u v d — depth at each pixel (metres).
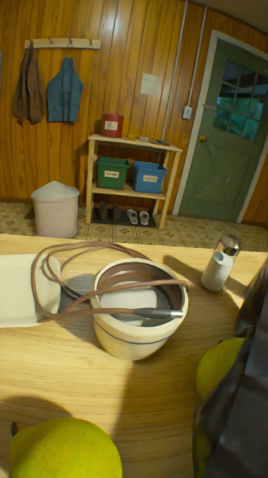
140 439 0.111
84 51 1.310
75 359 0.164
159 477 0.085
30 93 1.382
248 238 2.146
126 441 0.109
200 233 2.051
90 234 1.720
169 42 1.308
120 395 0.142
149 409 0.133
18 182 1.950
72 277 0.256
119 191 1.759
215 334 0.208
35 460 0.054
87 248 0.316
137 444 0.107
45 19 1.071
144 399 0.141
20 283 0.222
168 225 2.093
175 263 0.316
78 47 1.268
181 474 0.087
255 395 0.083
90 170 1.588
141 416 0.128
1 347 0.155
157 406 0.136
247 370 0.096
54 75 1.404
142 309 0.139
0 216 1.756
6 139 1.673
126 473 0.087
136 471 0.089
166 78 1.512
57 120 1.611
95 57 1.355
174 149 1.531
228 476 0.053
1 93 1.406
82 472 0.055
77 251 0.305
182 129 1.805
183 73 1.486
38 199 1.314
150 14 1.140
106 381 0.151
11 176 1.900
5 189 1.971
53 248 0.302
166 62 1.422
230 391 0.092
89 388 0.143
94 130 1.751
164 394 0.146
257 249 1.951
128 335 0.135
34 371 0.145
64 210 1.433
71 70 1.360
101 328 0.148
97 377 0.153
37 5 0.970
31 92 1.384
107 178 1.707
